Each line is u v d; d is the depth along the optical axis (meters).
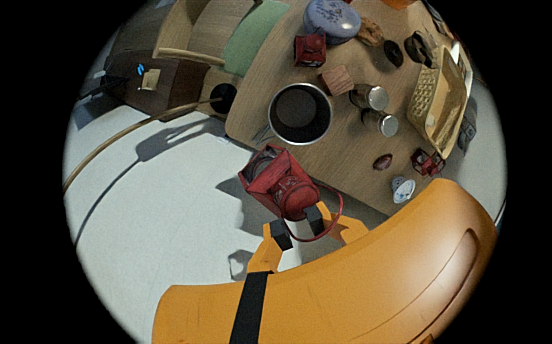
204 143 0.624
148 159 0.358
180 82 0.494
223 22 0.513
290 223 0.522
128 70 0.279
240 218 0.429
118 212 0.173
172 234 0.262
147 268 0.154
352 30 0.132
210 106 0.903
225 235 0.355
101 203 0.129
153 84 0.389
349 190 0.424
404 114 0.275
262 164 0.171
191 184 0.415
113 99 0.341
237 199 0.483
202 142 0.621
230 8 0.432
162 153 0.422
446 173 0.550
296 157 0.364
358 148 0.344
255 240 0.394
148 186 0.299
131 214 0.206
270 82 0.263
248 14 0.284
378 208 0.477
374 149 0.343
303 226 0.543
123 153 0.281
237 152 0.715
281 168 0.120
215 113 0.937
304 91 0.272
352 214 0.827
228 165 0.598
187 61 0.432
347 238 0.060
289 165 0.120
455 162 0.470
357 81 0.249
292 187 0.097
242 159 0.690
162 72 0.387
